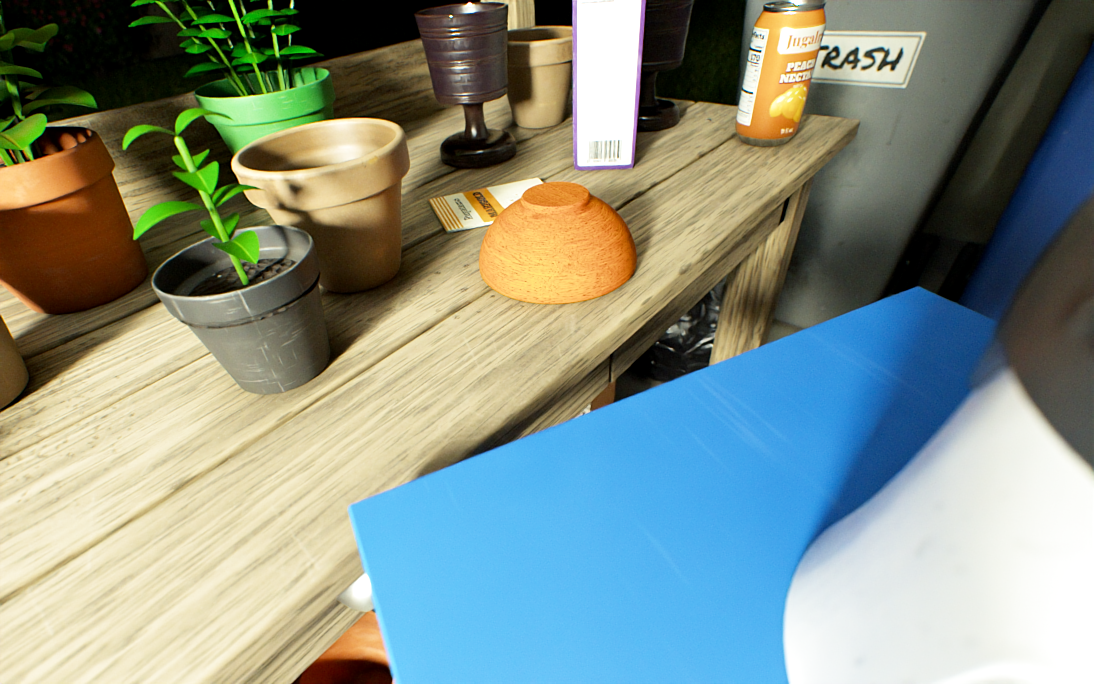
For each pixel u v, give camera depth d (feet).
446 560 0.649
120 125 1.700
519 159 1.968
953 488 0.367
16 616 0.729
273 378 1.005
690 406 0.816
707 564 0.620
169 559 0.777
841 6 3.831
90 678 0.658
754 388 0.836
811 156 1.792
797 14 1.626
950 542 0.350
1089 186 3.606
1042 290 0.307
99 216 1.273
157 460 0.930
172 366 1.142
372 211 1.157
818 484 0.693
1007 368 0.352
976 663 0.296
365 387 1.040
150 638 0.690
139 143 1.754
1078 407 0.265
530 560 0.641
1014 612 0.287
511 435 0.981
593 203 1.222
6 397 1.060
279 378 1.010
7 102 1.199
